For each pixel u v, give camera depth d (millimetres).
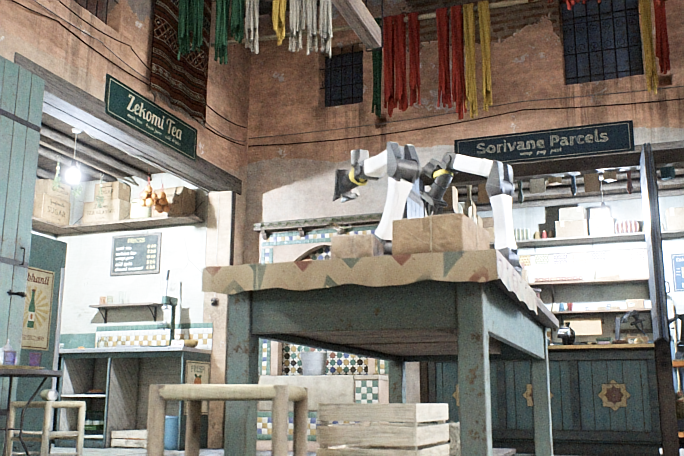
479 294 1994
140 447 6706
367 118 7252
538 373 3434
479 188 7097
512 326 2545
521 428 6204
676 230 7905
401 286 2081
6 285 4335
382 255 2236
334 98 7591
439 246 2022
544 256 8596
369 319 2094
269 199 7445
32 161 4597
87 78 5359
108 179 7610
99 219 7444
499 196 2727
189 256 7274
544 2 6880
